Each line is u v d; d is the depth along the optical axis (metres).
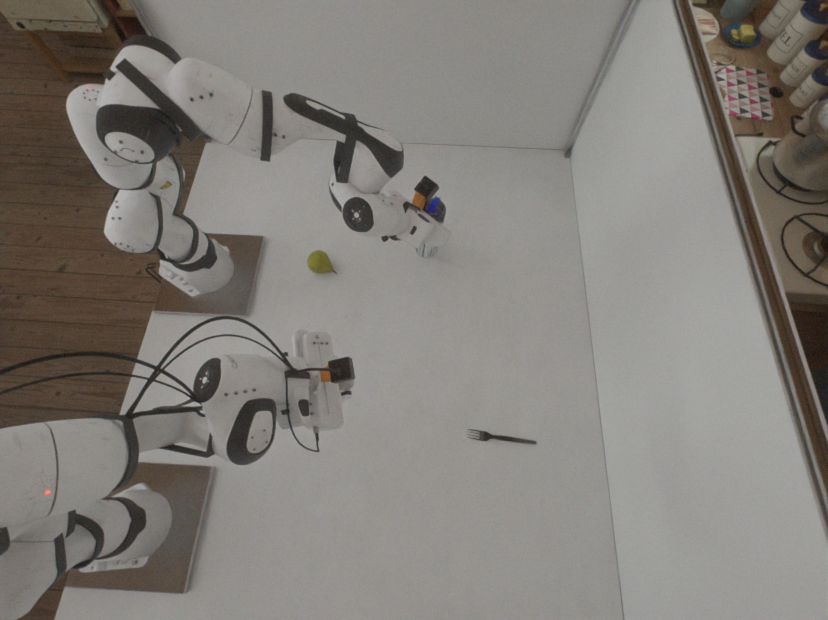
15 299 2.170
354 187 0.868
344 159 0.820
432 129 1.448
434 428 1.125
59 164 2.513
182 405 0.724
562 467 1.088
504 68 1.229
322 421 0.789
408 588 0.984
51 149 2.558
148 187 0.935
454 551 1.013
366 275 1.302
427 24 1.126
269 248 1.338
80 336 2.093
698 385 0.747
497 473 1.082
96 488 0.503
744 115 1.481
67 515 0.725
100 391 1.987
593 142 1.280
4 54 2.882
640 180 0.986
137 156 0.684
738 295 0.663
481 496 1.060
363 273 1.305
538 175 1.455
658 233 0.899
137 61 0.671
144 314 2.140
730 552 0.653
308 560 1.005
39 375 2.016
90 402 1.967
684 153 0.822
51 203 2.404
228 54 1.234
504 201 1.412
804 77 1.504
